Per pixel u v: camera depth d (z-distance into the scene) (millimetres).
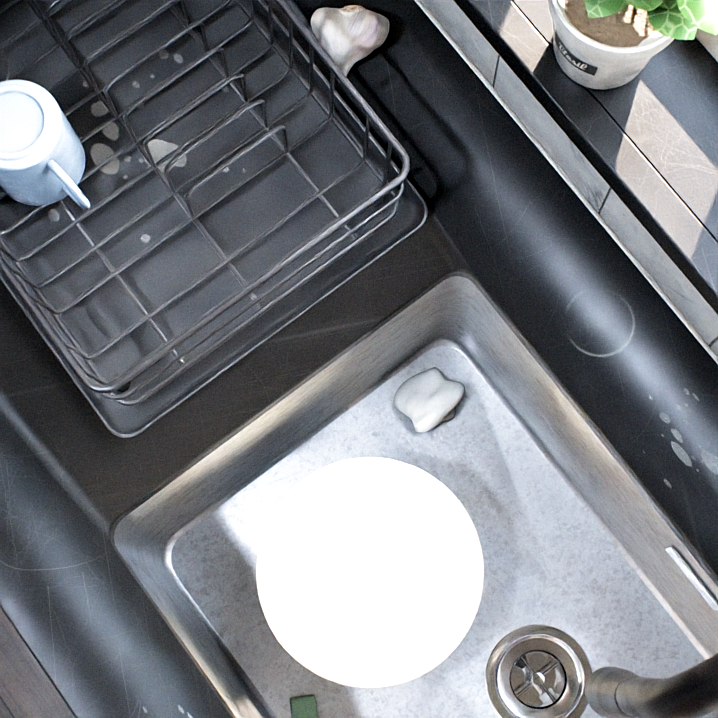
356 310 1191
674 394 1172
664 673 1368
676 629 1375
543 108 1155
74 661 1127
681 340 1182
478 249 1202
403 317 1260
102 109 1231
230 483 1375
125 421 1167
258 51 1242
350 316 1190
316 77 1231
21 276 1124
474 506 1407
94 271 1198
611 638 1378
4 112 1108
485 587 1390
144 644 1130
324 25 1196
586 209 1209
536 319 1188
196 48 1244
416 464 1416
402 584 1382
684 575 1250
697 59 1068
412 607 1373
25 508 1156
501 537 1401
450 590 1360
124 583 1141
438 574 1373
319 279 1194
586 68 1018
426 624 1359
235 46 1244
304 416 1339
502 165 1220
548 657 1418
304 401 1283
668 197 1043
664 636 1374
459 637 1277
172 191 1184
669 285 1166
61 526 1152
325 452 1418
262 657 1373
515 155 1221
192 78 1237
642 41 991
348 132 1224
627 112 1059
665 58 1069
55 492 1159
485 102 1233
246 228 1205
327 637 1356
